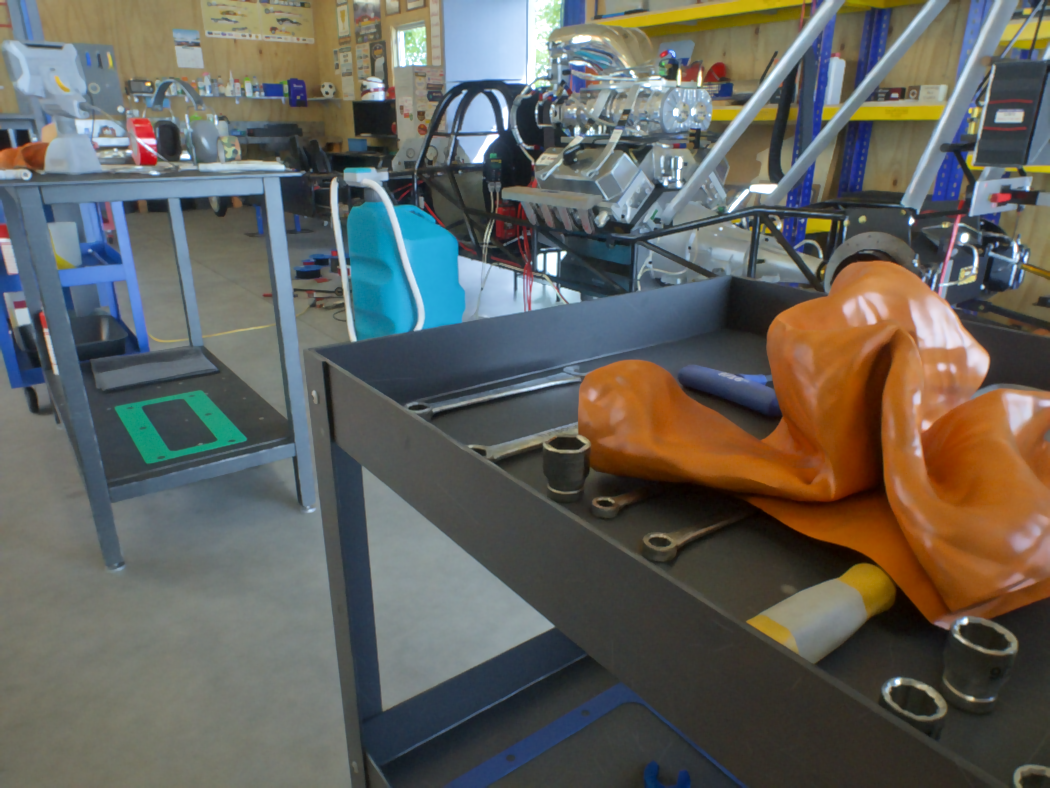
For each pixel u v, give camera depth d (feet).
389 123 28.191
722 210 10.118
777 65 7.299
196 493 6.880
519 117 11.753
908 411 1.074
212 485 7.034
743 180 15.664
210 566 5.747
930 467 1.185
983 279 7.824
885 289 1.359
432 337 1.805
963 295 7.220
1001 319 12.406
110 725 4.226
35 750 4.056
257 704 4.382
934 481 1.123
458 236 13.066
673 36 16.633
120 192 4.947
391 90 26.143
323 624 5.084
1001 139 6.023
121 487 5.513
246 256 19.187
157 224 25.222
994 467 1.040
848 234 7.282
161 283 15.915
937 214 6.638
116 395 7.305
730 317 2.487
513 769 2.111
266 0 30.369
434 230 10.684
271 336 11.971
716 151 8.057
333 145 32.051
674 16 14.358
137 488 5.585
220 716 4.292
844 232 7.291
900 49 7.996
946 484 1.089
